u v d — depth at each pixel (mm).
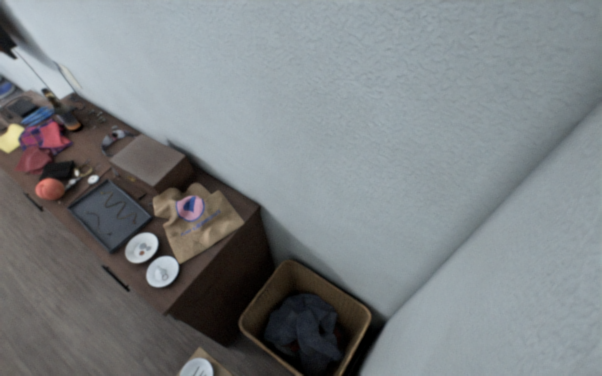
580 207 246
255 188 1049
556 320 200
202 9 578
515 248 332
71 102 1518
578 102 332
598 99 319
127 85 1076
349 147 612
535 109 362
